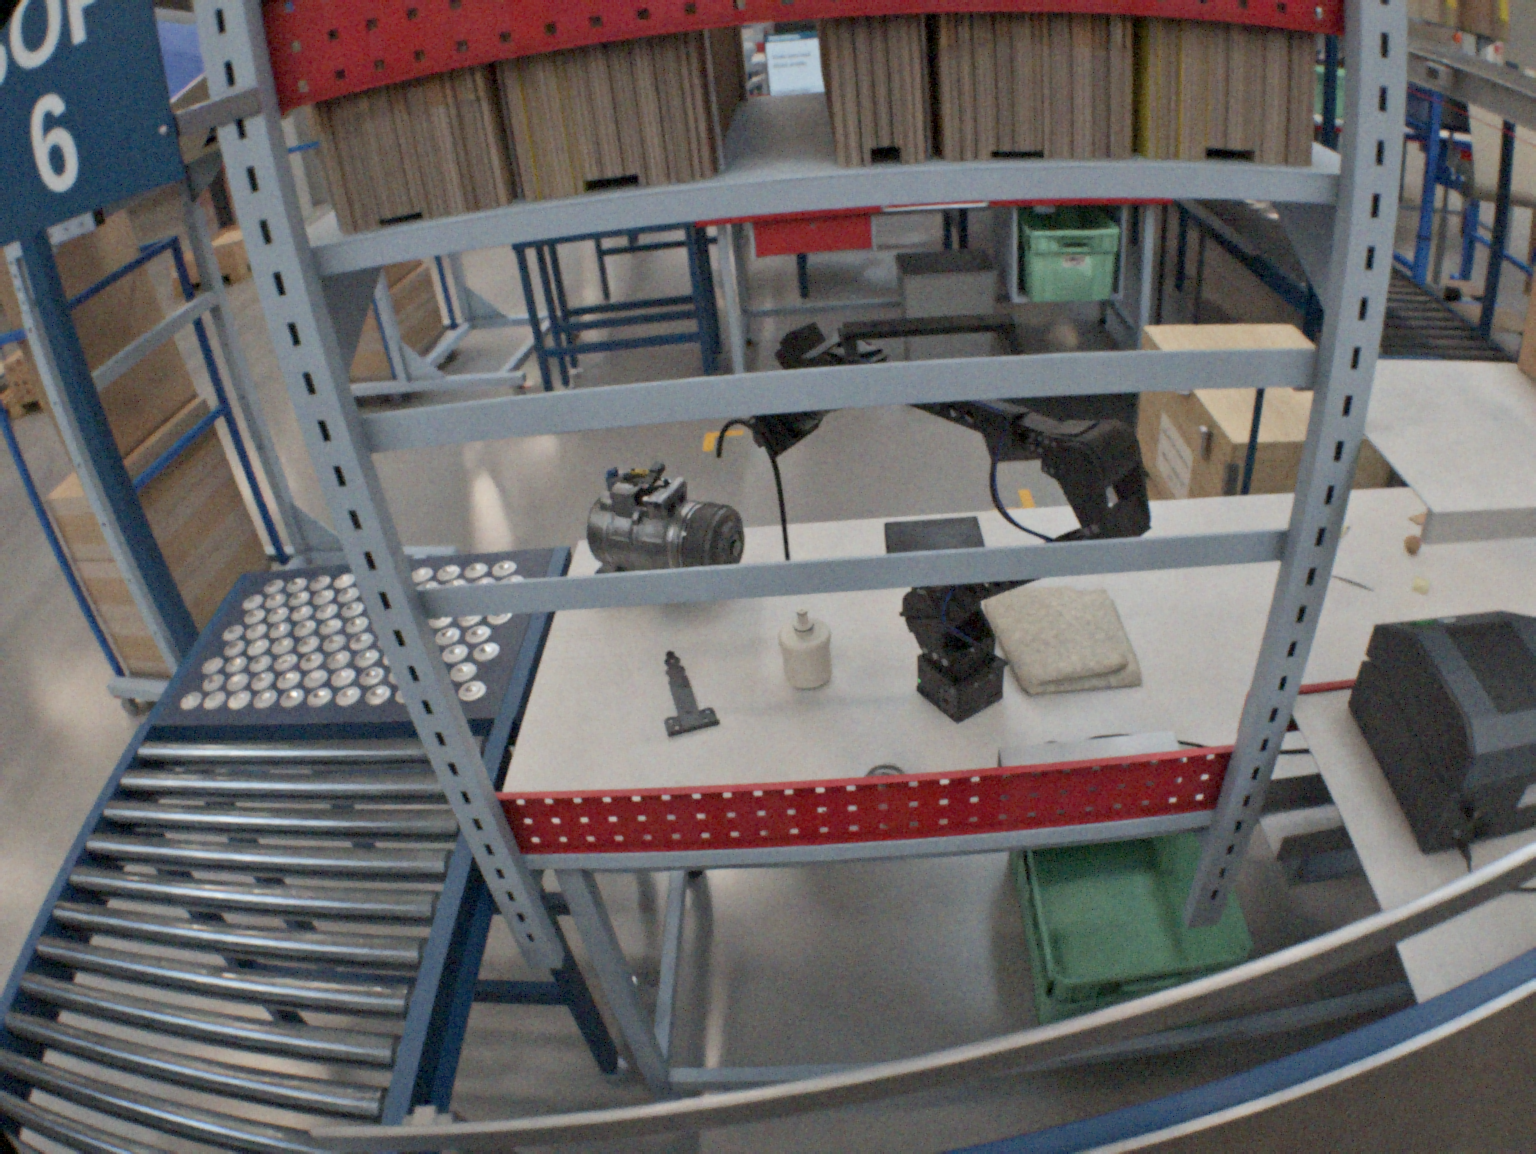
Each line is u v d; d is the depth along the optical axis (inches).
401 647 40.46
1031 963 78.71
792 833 49.44
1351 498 70.48
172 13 77.10
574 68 29.03
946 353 172.95
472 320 209.33
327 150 30.22
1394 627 37.90
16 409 230.02
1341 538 66.34
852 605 65.35
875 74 29.27
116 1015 41.63
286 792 55.69
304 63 27.91
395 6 27.05
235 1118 37.22
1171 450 116.54
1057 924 83.29
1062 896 85.68
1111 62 28.52
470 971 49.39
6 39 23.63
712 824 48.99
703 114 30.19
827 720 56.81
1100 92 29.15
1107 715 54.83
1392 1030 25.52
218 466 122.47
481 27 27.70
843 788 47.37
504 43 28.45
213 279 110.81
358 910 48.03
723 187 30.74
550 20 27.69
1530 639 34.68
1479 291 181.07
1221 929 70.67
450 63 28.35
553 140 30.34
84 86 25.57
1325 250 33.16
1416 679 35.57
